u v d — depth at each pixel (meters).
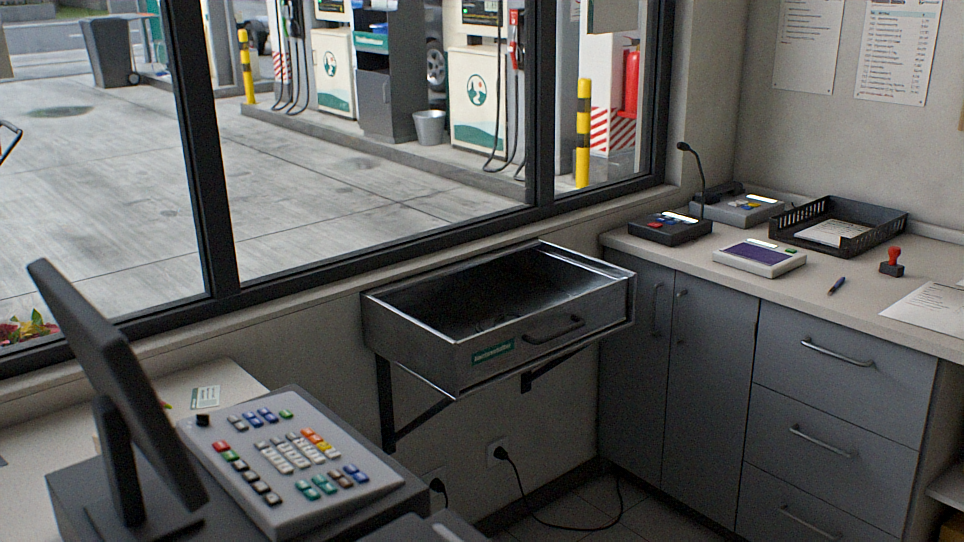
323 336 1.988
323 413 1.385
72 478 1.231
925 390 1.876
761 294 2.127
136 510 1.103
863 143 2.535
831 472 2.123
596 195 2.585
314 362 1.992
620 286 2.099
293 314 1.917
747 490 2.355
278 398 1.415
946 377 1.870
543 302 2.252
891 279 2.145
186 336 1.771
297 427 1.323
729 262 2.249
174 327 1.808
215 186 1.780
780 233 2.485
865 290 2.083
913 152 2.427
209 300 1.856
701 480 2.484
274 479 1.175
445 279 2.423
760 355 2.203
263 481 1.158
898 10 2.357
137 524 1.110
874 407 1.984
